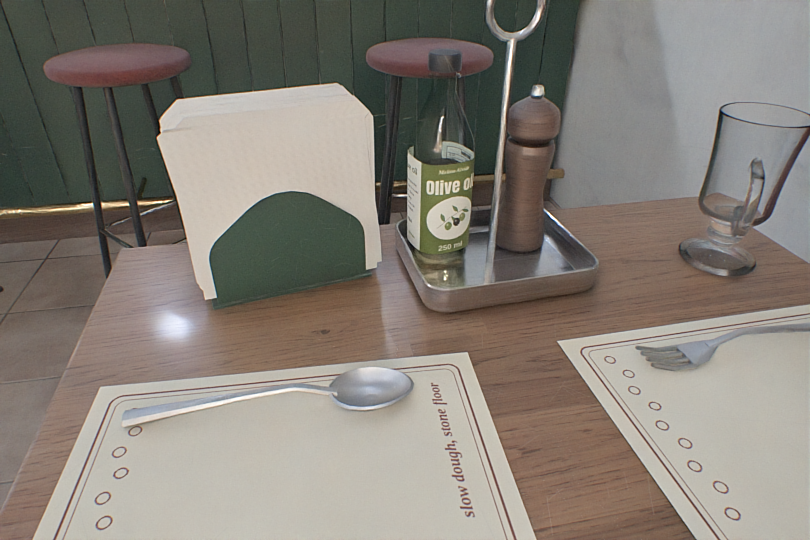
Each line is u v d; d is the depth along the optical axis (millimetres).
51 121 1902
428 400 398
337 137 459
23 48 1773
